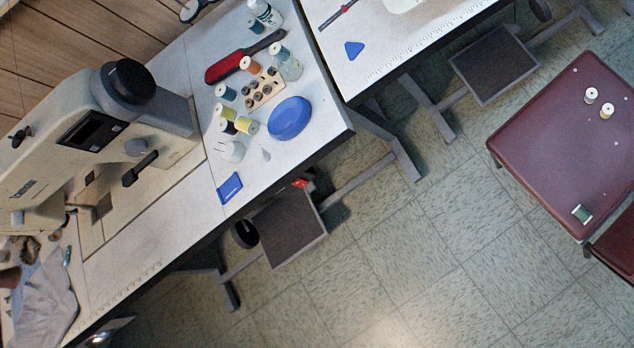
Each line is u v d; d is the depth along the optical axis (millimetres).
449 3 744
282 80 653
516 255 1206
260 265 1114
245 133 607
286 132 587
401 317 1087
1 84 402
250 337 986
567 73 1018
